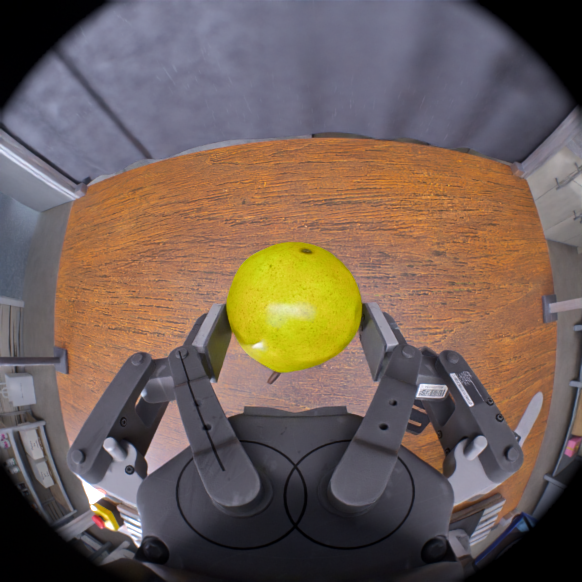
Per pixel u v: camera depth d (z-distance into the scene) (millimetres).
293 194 409
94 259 426
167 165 446
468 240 373
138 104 285
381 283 374
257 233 402
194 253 405
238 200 415
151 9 115
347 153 416
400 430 52
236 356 372
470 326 349
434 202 389
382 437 51
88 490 333
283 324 100
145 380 77
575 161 301
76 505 945
